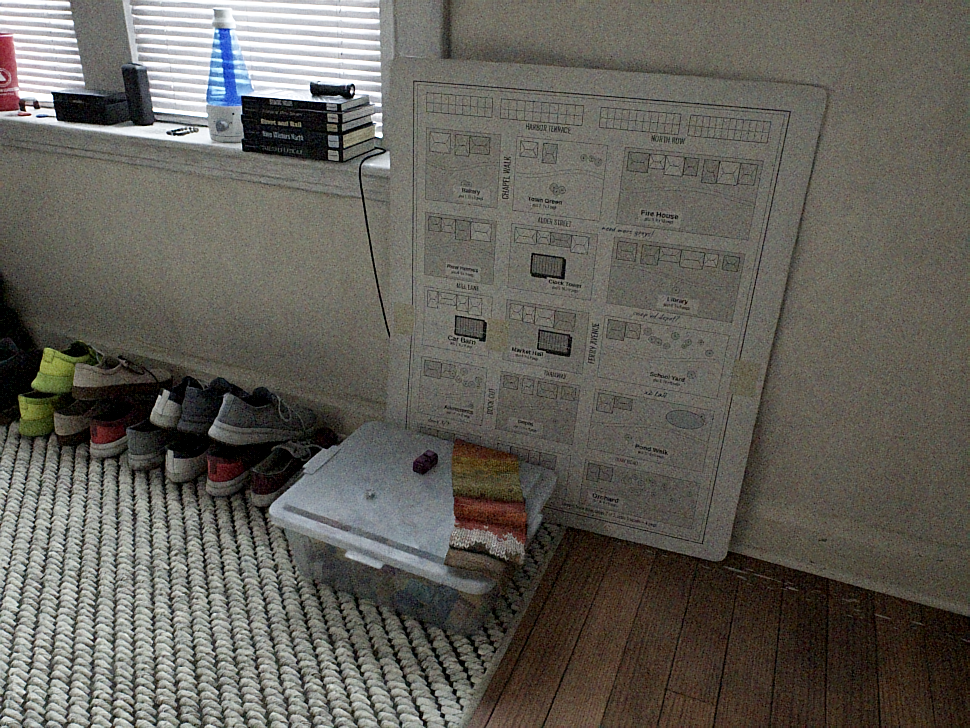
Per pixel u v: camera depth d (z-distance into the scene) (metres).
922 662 1.331
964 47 1.108
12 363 1.881
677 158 1.310
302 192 1.672
